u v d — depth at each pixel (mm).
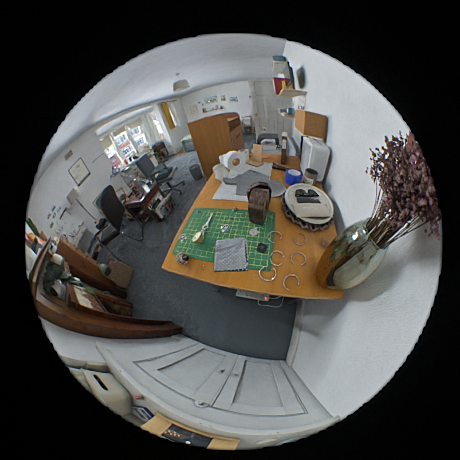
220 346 875
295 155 949
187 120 3885
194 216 674
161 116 2582
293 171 690
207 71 967
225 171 753
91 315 290
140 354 344
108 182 1934
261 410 149
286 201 566
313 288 391
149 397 99
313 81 247
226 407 168
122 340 378
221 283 464
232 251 520
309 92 417
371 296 212
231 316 1017
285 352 756
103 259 1699
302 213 485
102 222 1583
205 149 1510
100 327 278
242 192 713
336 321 365
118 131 1871
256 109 1706
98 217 1884
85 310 267
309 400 147
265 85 1124
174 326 927
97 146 1167
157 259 1466
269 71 1056
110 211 1098
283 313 954
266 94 1328
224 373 453
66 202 880
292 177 647
